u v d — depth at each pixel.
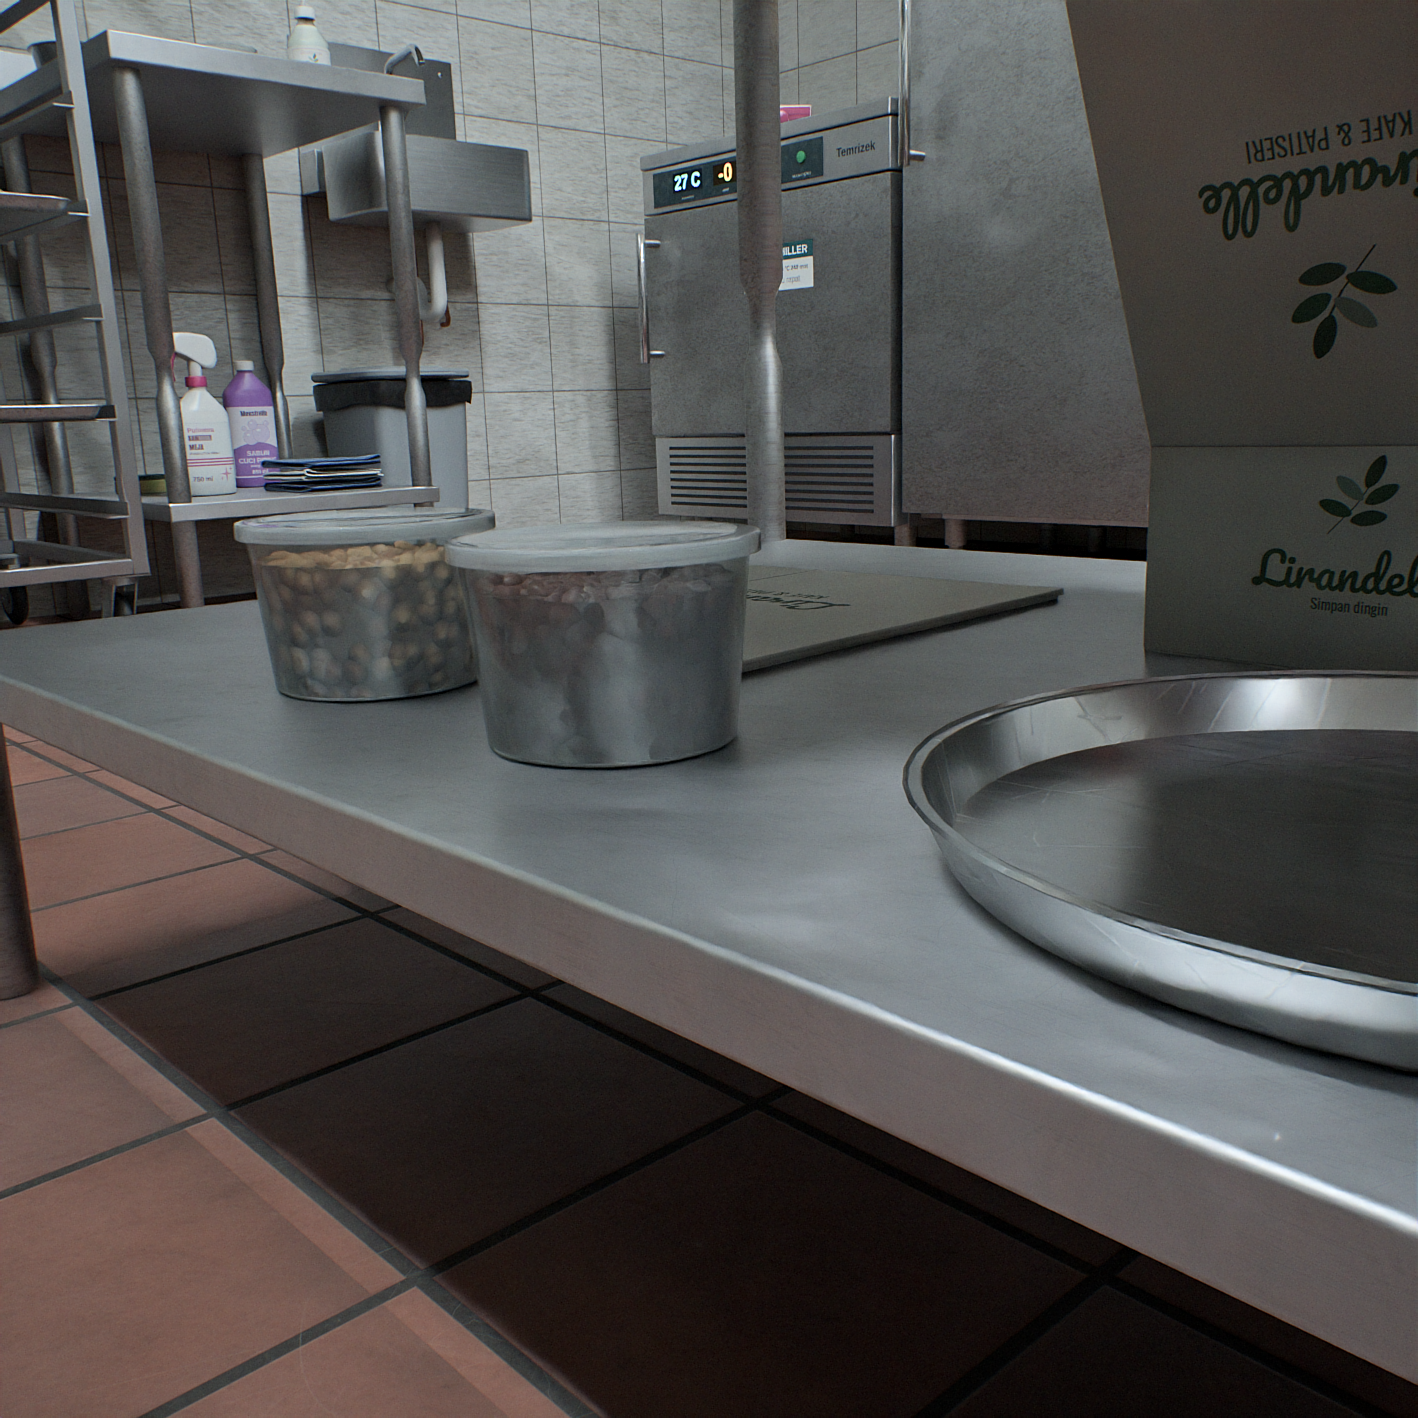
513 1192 0.639
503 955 0.916
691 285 3.039
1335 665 0.608
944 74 2.474
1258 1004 0.267
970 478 2.578
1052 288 2.386
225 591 2.852
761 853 0.395
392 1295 0.569
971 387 2.542
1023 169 2.389
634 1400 0.505
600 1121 0.699
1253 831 0.388
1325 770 0.446
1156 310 0.621
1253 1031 0.274
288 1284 0.579
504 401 3.248
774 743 0.522
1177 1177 0.242
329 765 0.512
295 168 2.833
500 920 0.396
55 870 1.127
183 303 2.717
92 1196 0.651
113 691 0.668
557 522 3.400
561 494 3.396
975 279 2.497
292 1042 0.801
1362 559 0.591
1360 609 0.595
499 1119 0.705
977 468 2.562
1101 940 0.291
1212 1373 0.510
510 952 0.395
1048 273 2.387
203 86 2.165
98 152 2.579
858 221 2.670
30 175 2.508
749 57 1.194
